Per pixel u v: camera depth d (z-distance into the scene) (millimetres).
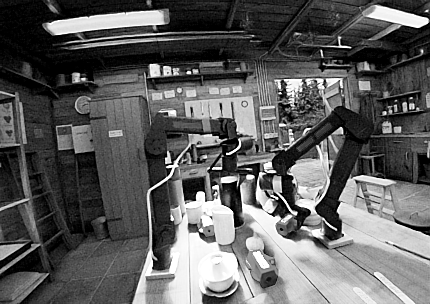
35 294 1180
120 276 1425
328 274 380
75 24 1394
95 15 1405
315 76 2906
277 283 384
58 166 2230
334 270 388
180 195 843
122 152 2028
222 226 567
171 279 437
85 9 1453
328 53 2946
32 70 1767
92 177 2333
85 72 2260
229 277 357
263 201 770
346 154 453
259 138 2753
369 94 3079
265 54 2728
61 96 2219
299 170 4578
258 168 2766
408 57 2607
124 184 2043
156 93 2453
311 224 609
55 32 1418
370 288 315
